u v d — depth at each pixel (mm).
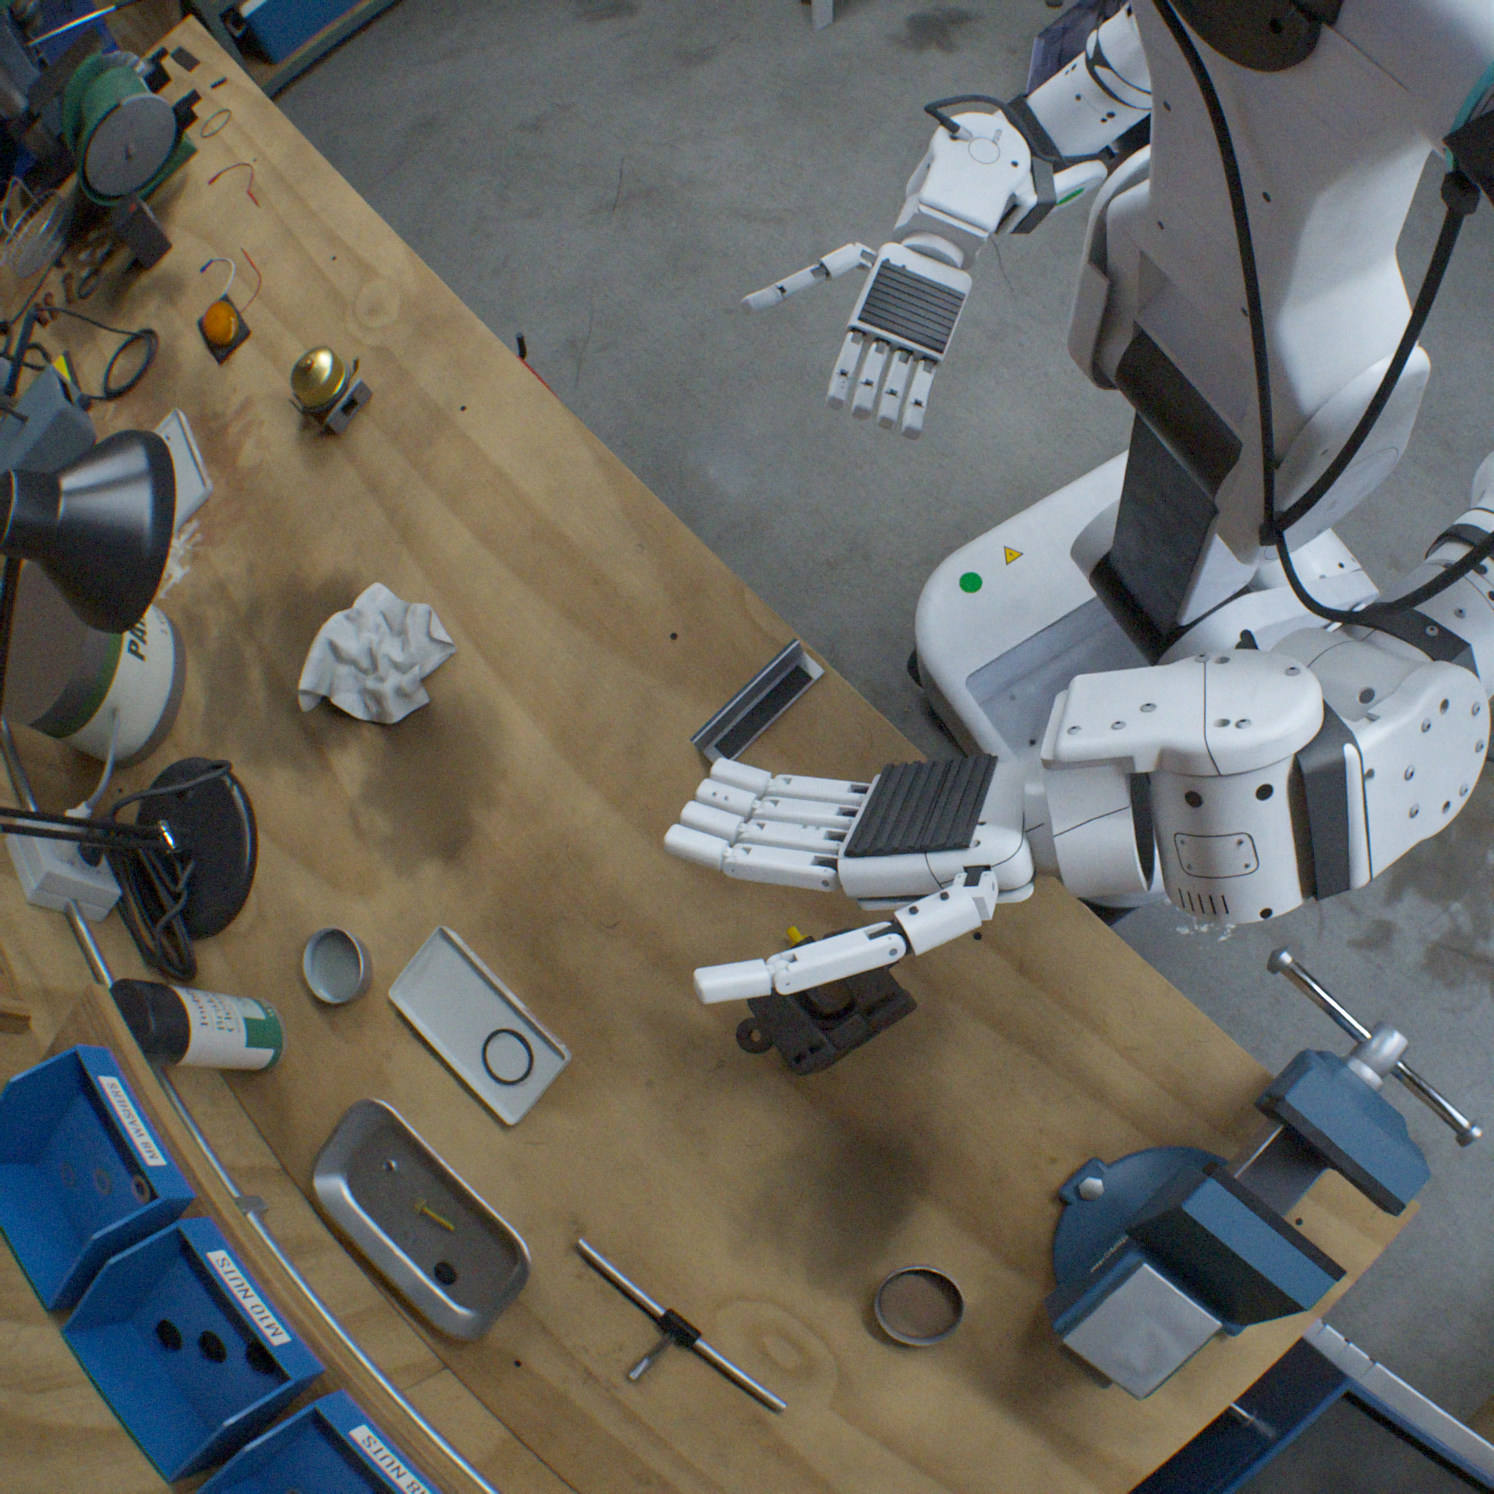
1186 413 757
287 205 1043
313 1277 648
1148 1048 794
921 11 2301
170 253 1035
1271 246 511
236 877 798
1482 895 1717
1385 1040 713
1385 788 460
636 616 887
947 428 1949
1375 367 593
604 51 2280
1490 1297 1512
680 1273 737
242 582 897
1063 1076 788
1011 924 820
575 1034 790
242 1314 382
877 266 849
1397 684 476
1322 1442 740
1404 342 443
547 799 843
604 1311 725
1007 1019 800
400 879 821
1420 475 1938
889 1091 783
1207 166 509
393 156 2198
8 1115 374
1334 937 1700
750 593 893
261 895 812
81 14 1371
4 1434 219
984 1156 770
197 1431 366
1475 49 303
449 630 883
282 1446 376
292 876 818
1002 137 839
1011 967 811
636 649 879
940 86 2213
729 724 860
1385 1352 1491
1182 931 1703
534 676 872
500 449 933
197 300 1006
